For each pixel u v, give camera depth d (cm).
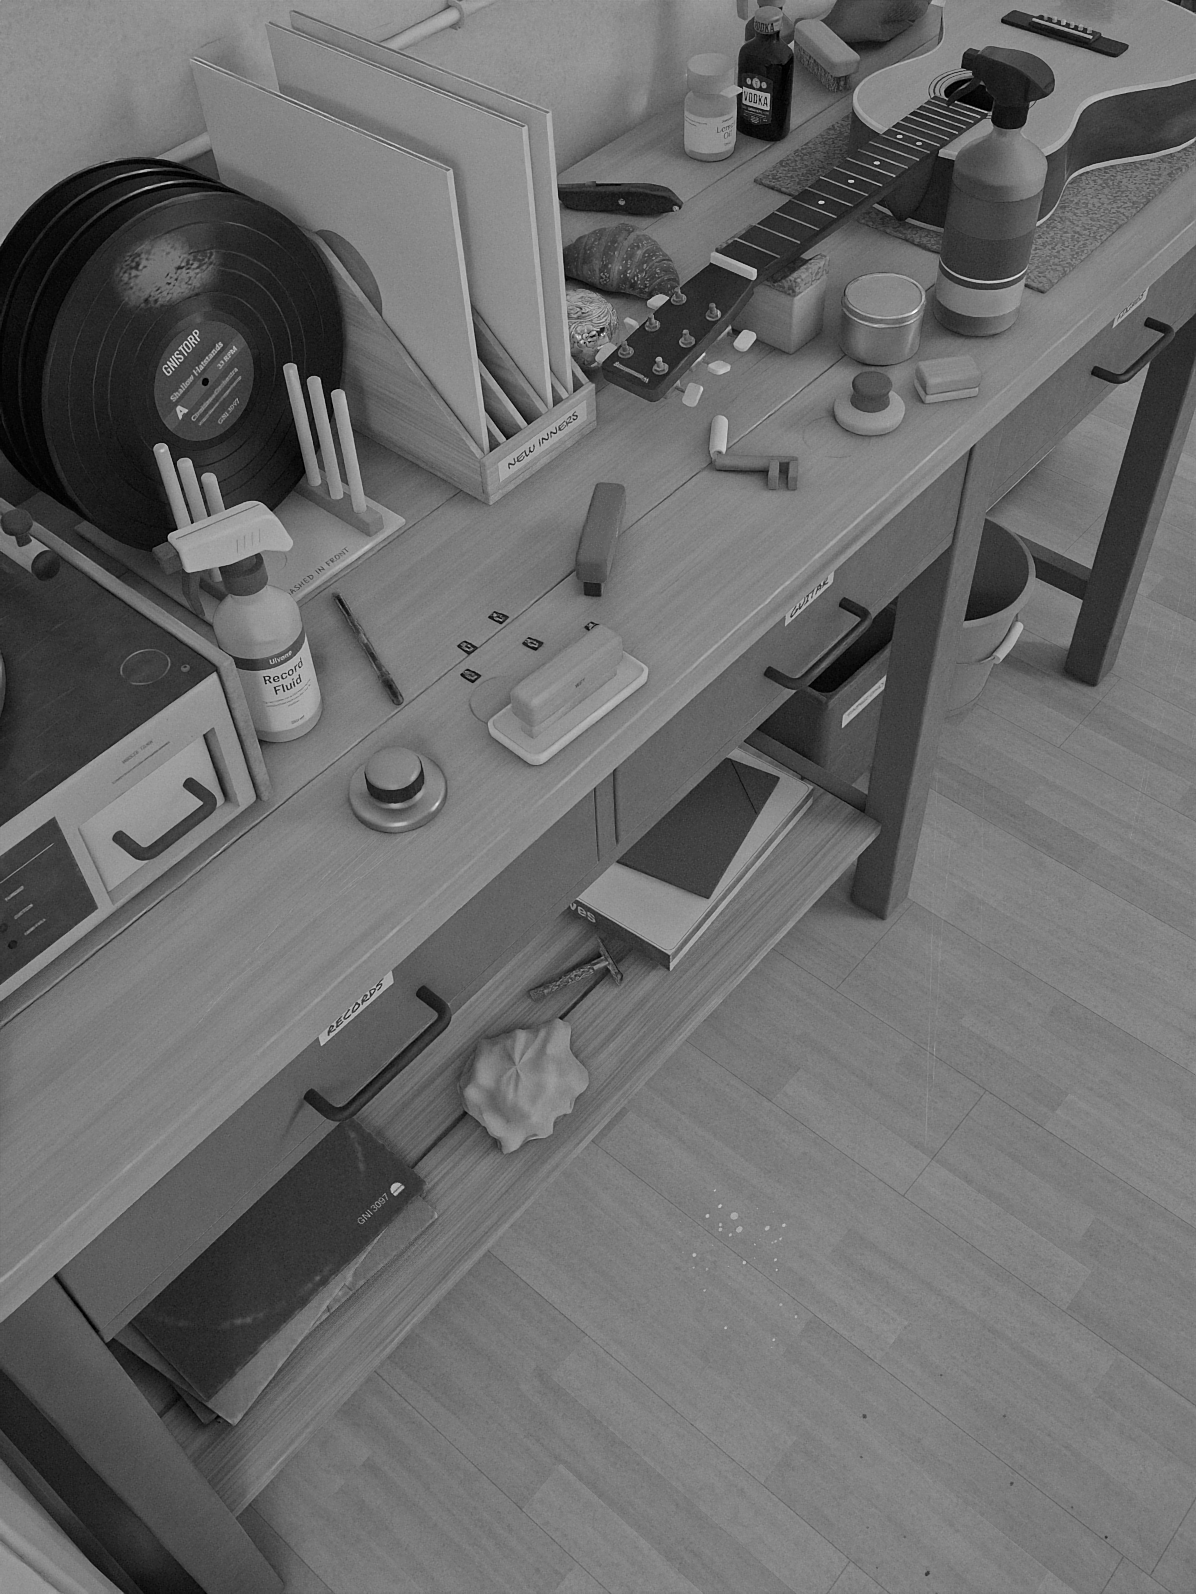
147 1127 102.9
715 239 170.1
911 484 144.8
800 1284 186.8
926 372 148.8
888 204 167.0
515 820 118.6
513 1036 181.1
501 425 143.5
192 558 109.4
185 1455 132.2
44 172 133.1
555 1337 183.7
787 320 153.1
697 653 129.4
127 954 111.9
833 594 148.1
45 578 109.0
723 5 192.2
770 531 138.9
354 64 131.7
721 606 132.9
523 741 123.2
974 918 220.0
